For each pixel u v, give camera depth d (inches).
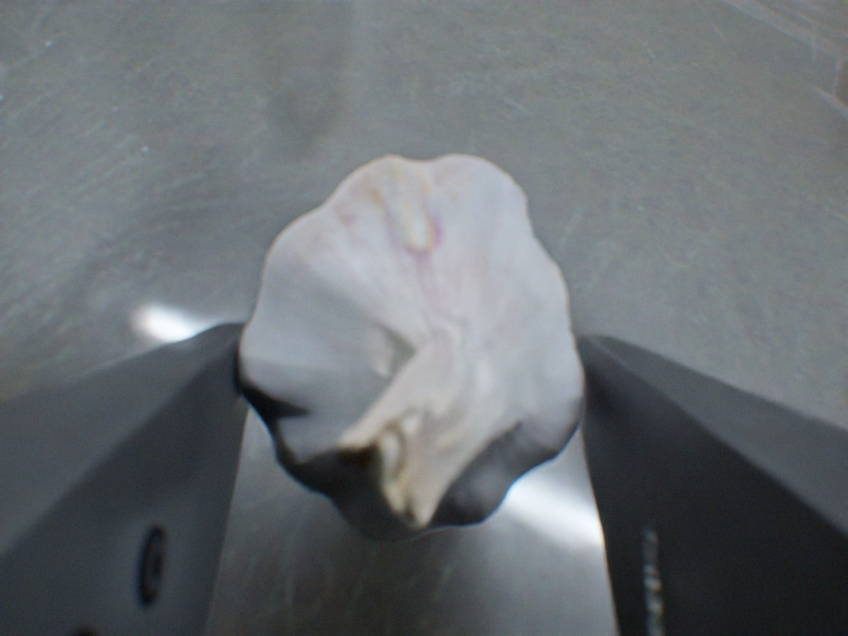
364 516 3.95
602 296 7.92
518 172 8.74
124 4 9.51
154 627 2.68
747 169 9.25
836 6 11.53
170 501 2.85
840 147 9.71
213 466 3.57
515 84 9.56
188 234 7.71
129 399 2.75
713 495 2.67
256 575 6.01
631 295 7.98
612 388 3.93
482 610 6.08
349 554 6.19
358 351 3.47
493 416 3.20
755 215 8.84
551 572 6.31
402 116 9.00
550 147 9.02
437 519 3.95
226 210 7.93
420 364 3.16
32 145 8.09
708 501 2.71
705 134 9.50
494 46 9.92
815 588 2.01
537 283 3.80
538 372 3.65
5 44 8.88
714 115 9.72
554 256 8.13
